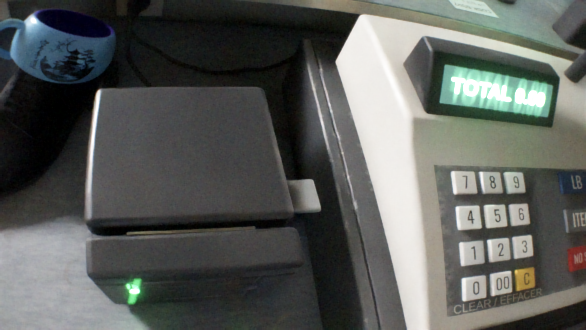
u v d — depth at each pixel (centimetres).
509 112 33.6
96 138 29.8
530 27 55.4
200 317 36.1
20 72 34.9
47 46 31.5
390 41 36.7
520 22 55.3
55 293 33.5
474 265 29.4
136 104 32.5
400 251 31.0
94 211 26.4
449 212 30.1
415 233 29.4
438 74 30.8
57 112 39.9
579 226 33.3
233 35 60.8
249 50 59.4
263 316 37.6
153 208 27.7
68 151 42.9
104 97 32.2
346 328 32.0
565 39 35.5
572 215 33.4
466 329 27.7
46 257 35.4
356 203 35.3
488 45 41.7
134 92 33.2
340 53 43.8
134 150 30.0
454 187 30.7
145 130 31.3
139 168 29.2
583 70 41.0
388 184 33.5
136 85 50.7
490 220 30.6
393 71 33.9
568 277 31.7
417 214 29.6
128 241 26.1
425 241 28.9
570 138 36.0
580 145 36.5
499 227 31.0
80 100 43.7
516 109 33.6
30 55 31.6
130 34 47.5
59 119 40.9
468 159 32.1
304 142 44.7
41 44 31.3
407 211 30.5
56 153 41.5
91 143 29.5
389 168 33.4
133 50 54.4
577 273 32.1
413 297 28.6
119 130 30.7
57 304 32.9
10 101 34.8
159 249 26.4
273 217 29.8
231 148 32.1
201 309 36.6
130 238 26.3
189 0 57.1
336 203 35.6
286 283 40.2
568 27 34.7
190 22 60.7
